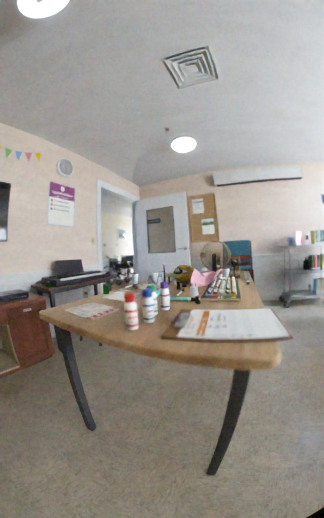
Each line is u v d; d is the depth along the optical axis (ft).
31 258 5.440
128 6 1.200
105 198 14.705
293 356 3.400
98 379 3.622
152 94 4.210
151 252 11.373
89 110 4.627
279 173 8.024
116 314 1.971
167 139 6.852
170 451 1.591
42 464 0.967
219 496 0.585
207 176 10.295
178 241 10.615
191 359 1.044
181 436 1.899
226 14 1.211
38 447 1.287
